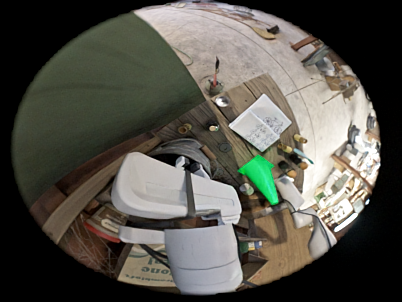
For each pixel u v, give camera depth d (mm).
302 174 412
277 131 322
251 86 264
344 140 751
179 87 183
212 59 751
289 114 284
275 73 697
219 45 607
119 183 60
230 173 465
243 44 534
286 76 672
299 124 962
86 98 53
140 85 100
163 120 489
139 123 273
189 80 168
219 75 862
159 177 98
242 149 392
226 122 347
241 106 309
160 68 84
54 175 74
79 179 194
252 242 326
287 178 415
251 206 605
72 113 52
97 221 69
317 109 759
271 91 256
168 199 83
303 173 408
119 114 139
